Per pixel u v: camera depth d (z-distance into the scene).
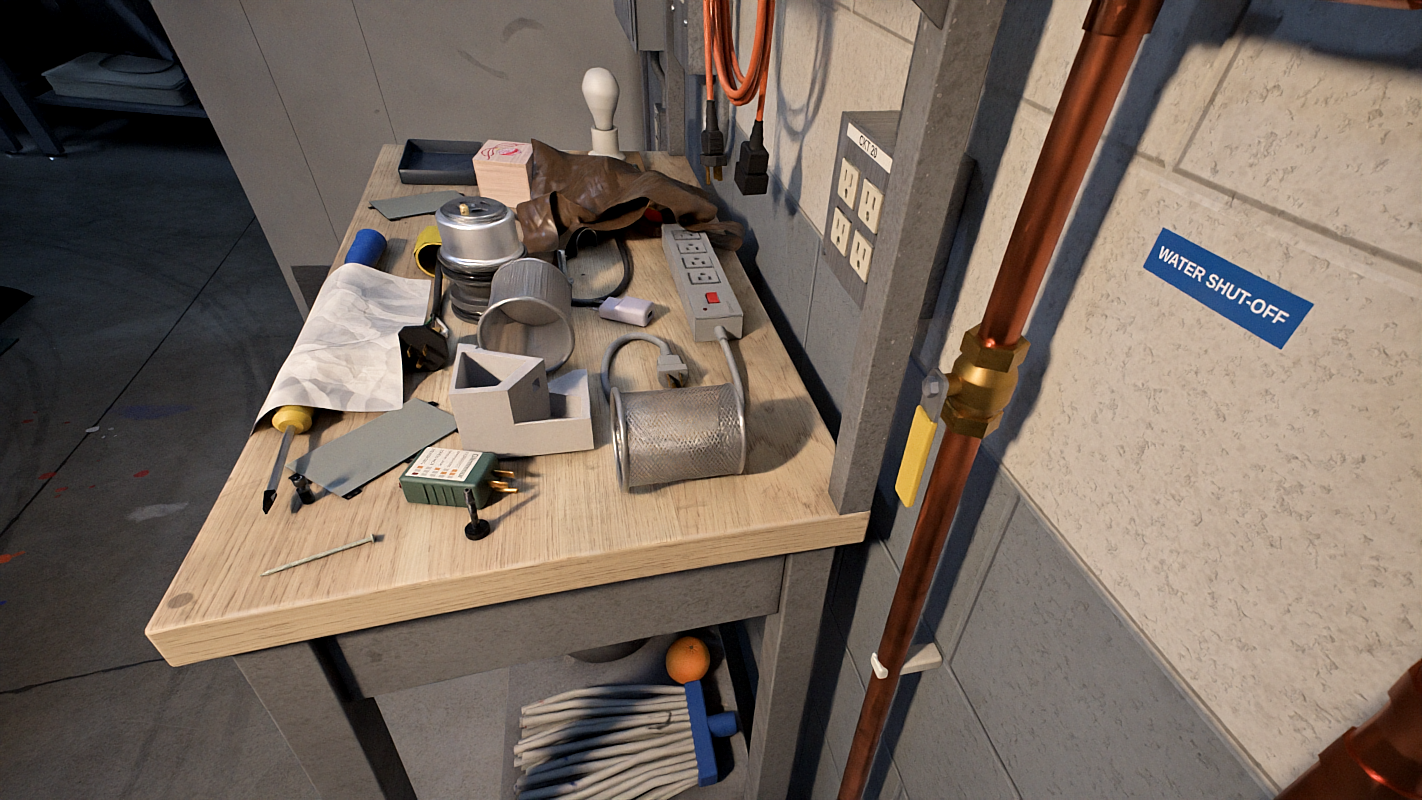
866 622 0.743
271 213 2.015
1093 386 0.379
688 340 0.785
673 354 0.759
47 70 3.406
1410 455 0.253
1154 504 0.350
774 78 0.861
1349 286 0.264
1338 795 0.220
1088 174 0.371
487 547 0.530
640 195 0.906
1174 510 0.340
